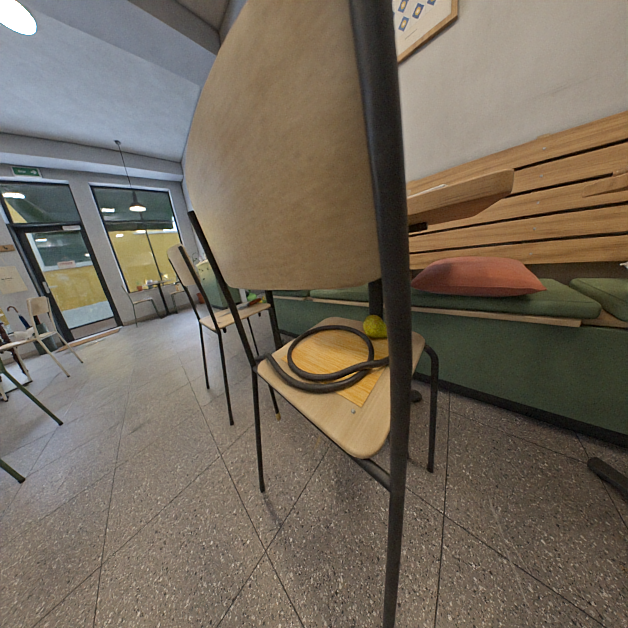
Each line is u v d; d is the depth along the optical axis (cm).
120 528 51.7
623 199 50.2
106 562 44.5
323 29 7.5
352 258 11.9
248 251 18.8
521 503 42.1
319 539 44.6
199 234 34.2
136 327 337.1
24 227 264.4
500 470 49.6
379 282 61.1
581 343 45.5
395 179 7.7
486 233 78.0
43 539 49.8
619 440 46.0
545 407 54.3
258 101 10.5
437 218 41.6
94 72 184.3
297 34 8.0
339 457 63.0
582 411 48.1
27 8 125.0
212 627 34.0
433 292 69.7
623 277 56.9
